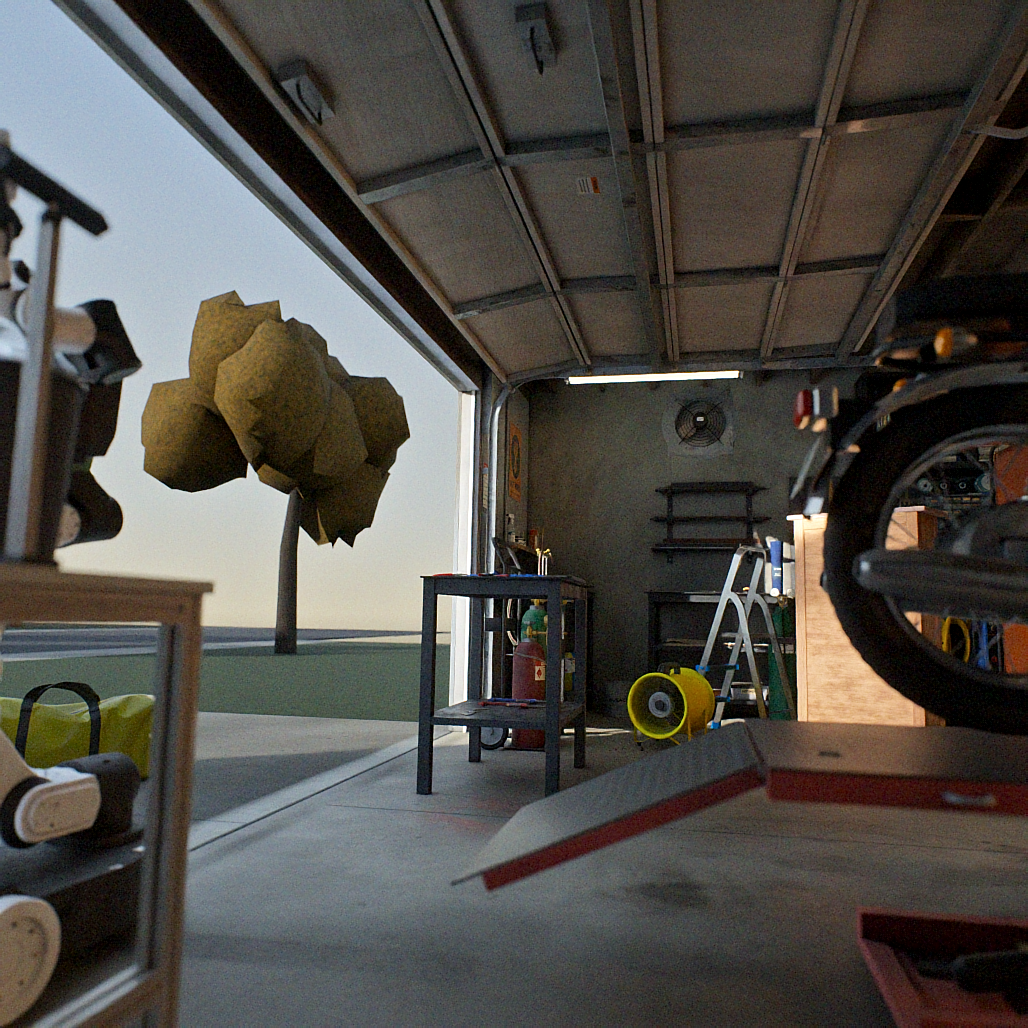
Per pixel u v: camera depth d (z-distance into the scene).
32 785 1.747
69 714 3.419
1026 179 3.784
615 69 2.357
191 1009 1.512
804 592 4.722
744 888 2.258
